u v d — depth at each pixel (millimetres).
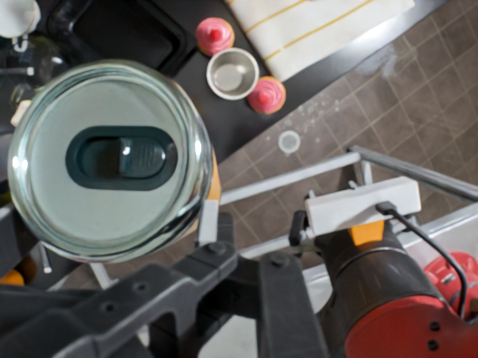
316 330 66
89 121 125
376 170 1635
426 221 1749
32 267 610
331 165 1448
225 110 588
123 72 125
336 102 1528
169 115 124
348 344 204
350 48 589
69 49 491
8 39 510
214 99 581
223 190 1559
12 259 117
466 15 1504
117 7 522
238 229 1614
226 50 486
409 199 242
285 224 1639
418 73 1544
